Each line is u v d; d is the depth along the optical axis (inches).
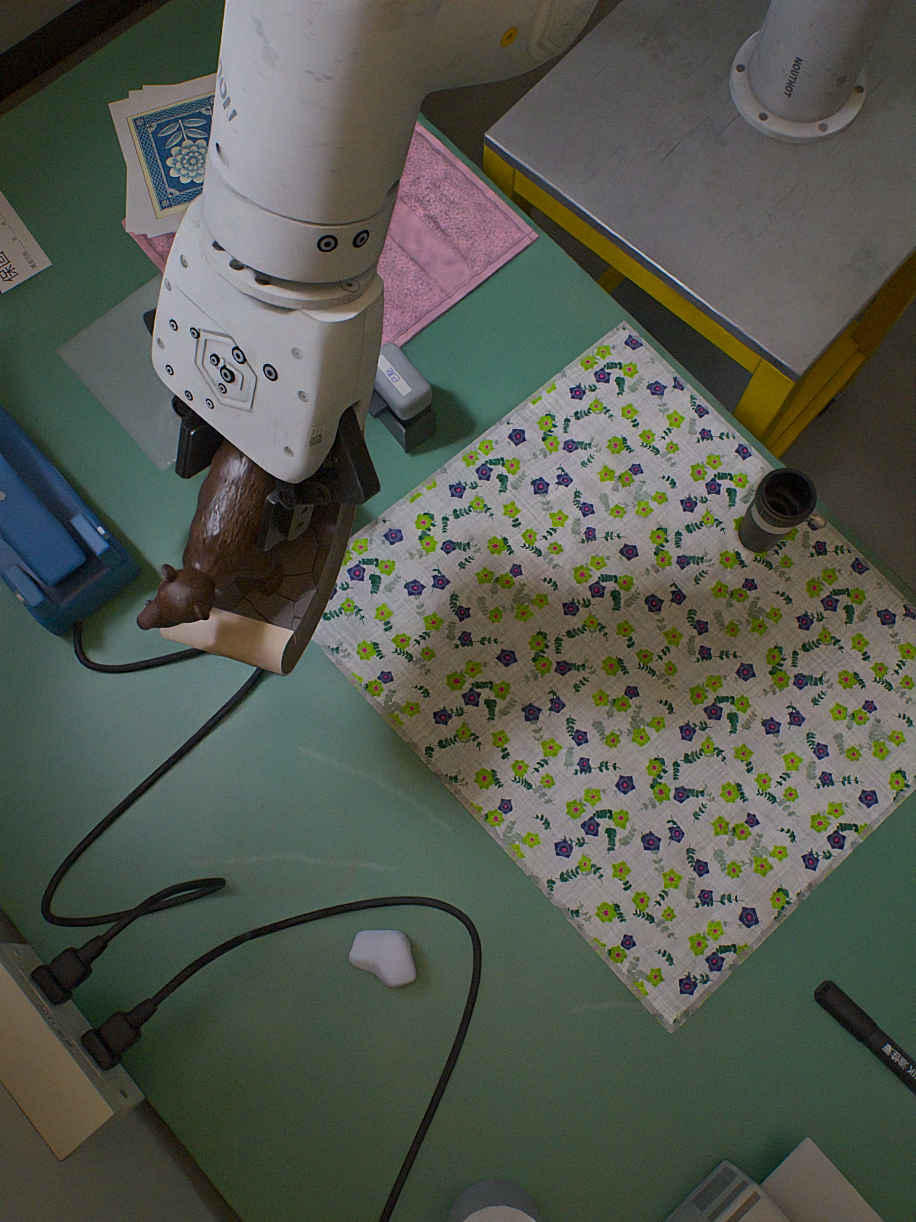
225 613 25.75
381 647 35.24
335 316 19.13
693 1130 31.80
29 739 34.42
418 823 33.90
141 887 33.33
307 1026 32.39
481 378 37.68
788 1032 32.50
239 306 19.66
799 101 41.72
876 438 73.62
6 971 26.51
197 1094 31.89
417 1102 31.91
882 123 43.22
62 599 33.52
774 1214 28.04
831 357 65.51
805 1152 29.58
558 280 38.66
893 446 73.49
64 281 38.43
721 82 43.62
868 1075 32.22
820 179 42.56
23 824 33.76
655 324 61.50
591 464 36.89
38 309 38.15
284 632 25.36
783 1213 28.18
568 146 42.80
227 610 25.85
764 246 41.79
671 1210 31.27
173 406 23.58
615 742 34.56
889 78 43.75
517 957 32.94
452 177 39.46
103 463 36.75
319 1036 32.33
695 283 41.37
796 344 40.78
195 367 21.37
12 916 33.08
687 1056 32.30
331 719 34.68
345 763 34.34
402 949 31.95
